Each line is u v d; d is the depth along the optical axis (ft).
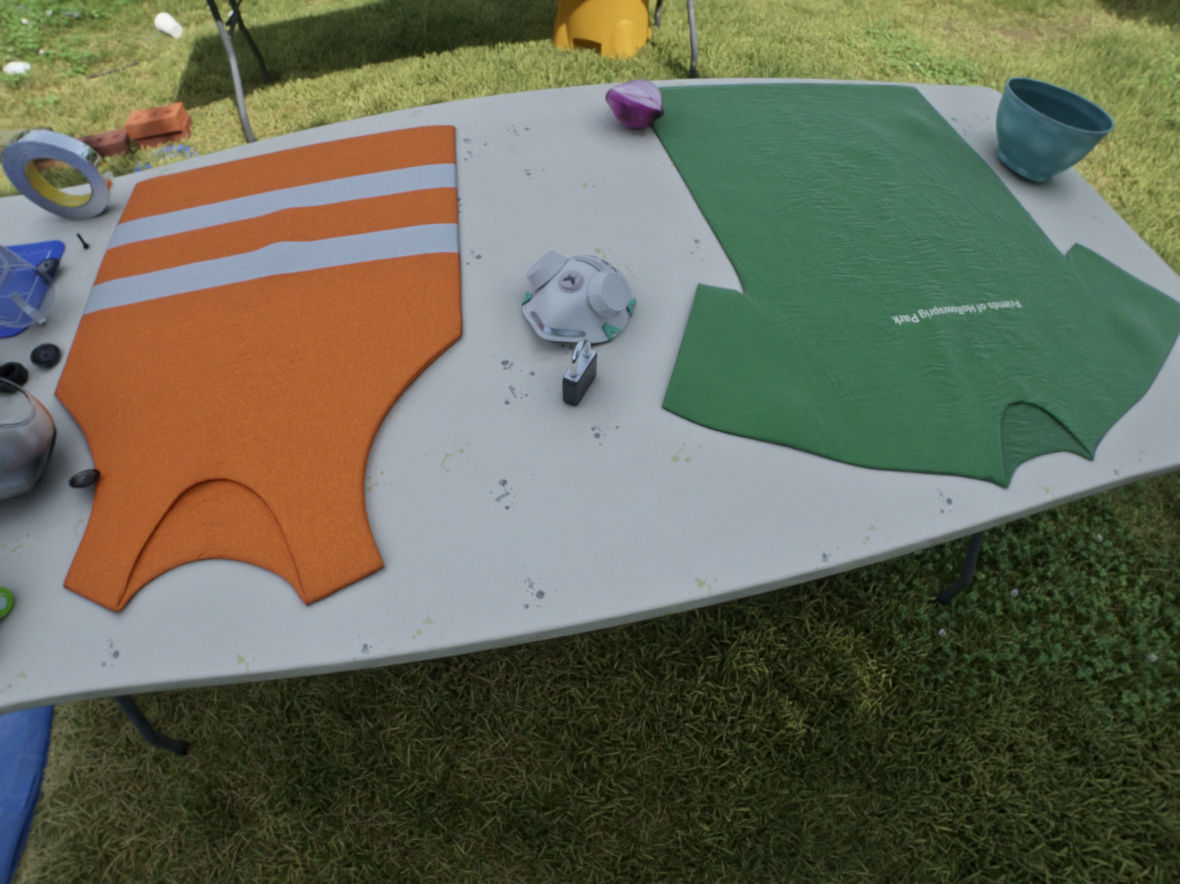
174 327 2.338
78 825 3.503
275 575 1.896
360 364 2.243
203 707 3.896
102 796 3.602
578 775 3.815
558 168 2.809
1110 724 3.769
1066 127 2.594
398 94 7.060
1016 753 3.728
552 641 4.215
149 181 2.818
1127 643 4.027
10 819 3.509
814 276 2.495
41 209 2.783
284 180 2.764
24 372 2.241
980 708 3.956
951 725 3.792
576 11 7.177
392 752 3.875
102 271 2.519
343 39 7.971
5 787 3.606
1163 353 2.378
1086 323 2.452
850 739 3.816
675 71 7.497
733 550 1.962
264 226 2.597
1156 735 3.774
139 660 1.738
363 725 3.919
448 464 2.091
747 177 2.788
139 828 3.507
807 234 2.615
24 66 8.038
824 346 2.323
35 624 1.773
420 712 4.011
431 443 2.127
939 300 2.451
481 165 2.821
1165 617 4.259
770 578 1.920
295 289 2.420
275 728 3.902
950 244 2.641
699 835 3.568
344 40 8.026
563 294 2.235
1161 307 2.521
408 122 3.010
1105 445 2.159
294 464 2.051
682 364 2.263
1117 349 2.385
